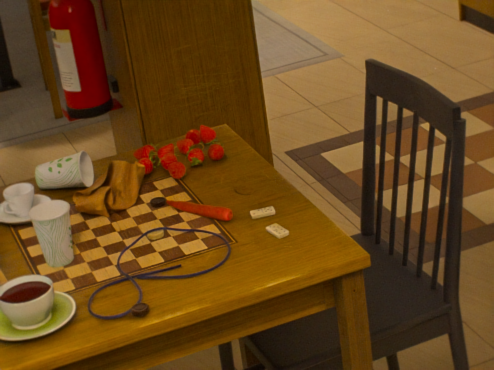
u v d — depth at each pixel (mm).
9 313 2181
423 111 2651
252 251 2368
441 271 3674
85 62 3904
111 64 4040
